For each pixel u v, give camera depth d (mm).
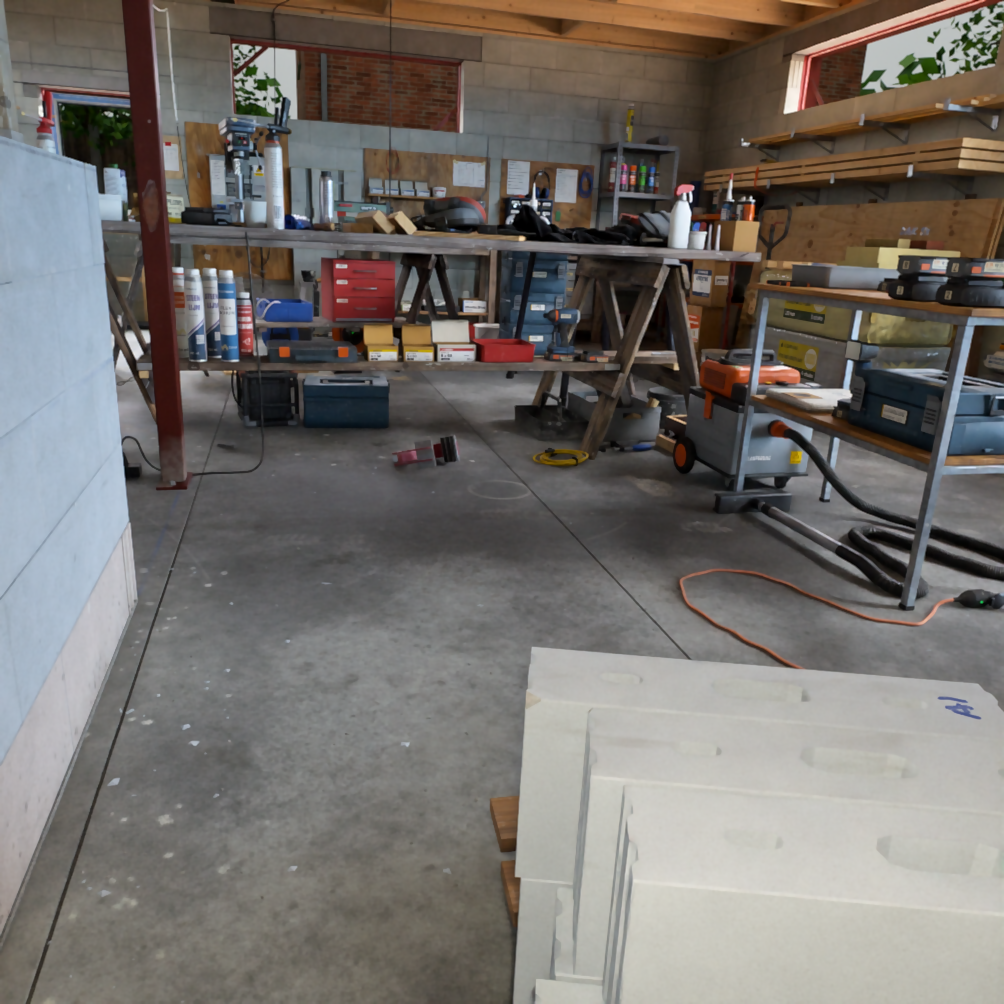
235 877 1193
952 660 1949
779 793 624
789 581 2369
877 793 628
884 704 754
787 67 6758
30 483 1243
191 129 6939
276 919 1124
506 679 1766
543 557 2457
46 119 3190
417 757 1488
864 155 5273
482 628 1991
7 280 1168
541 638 1956
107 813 1309
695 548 2593
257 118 7053
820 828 587
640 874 536
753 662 1892
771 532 2776
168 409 2871
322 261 5570
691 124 8007
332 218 3504
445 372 5697
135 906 1134
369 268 5413
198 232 2973
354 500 2891
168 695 1643
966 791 636
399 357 3389
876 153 5166
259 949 1076
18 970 1029
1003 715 746
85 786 1368
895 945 531
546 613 2088
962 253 4893
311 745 1507
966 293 1969
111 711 1580
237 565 2288
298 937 1097
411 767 1459
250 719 1577
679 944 543
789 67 6731
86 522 1573
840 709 742
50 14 6472
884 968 537
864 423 2432
